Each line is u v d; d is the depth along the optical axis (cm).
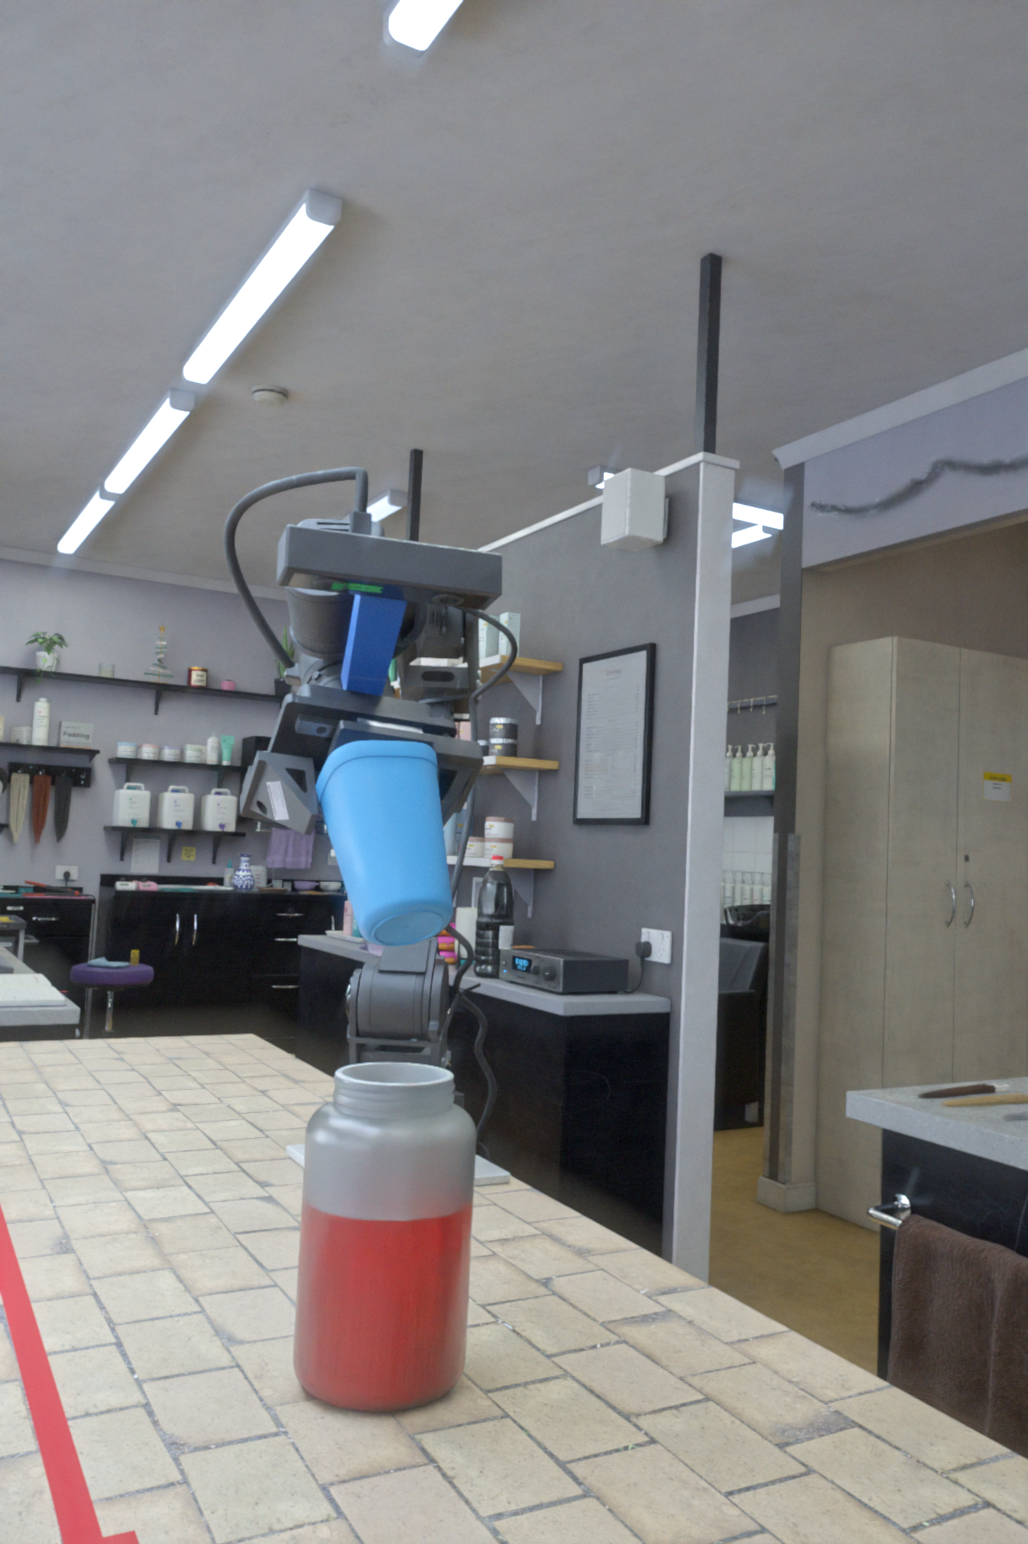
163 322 350.0
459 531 564.6
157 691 676.4
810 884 420.7
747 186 266.0
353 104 243.0
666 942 283.0
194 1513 52.5
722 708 286.2
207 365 364.6
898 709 401.0
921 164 254.8
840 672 423.7
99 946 643.0
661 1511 54.3
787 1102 411.2
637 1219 274.0
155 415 420.6
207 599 693.2
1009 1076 420.8
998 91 229.9
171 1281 79.8
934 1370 136.1
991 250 288.6
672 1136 277.0
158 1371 66.3
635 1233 273.6
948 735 412.5
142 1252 85.1
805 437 419.8
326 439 444.7
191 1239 88.3
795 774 419.6
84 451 471.5
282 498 523.6
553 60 226.7
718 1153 485.4
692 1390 66.9
